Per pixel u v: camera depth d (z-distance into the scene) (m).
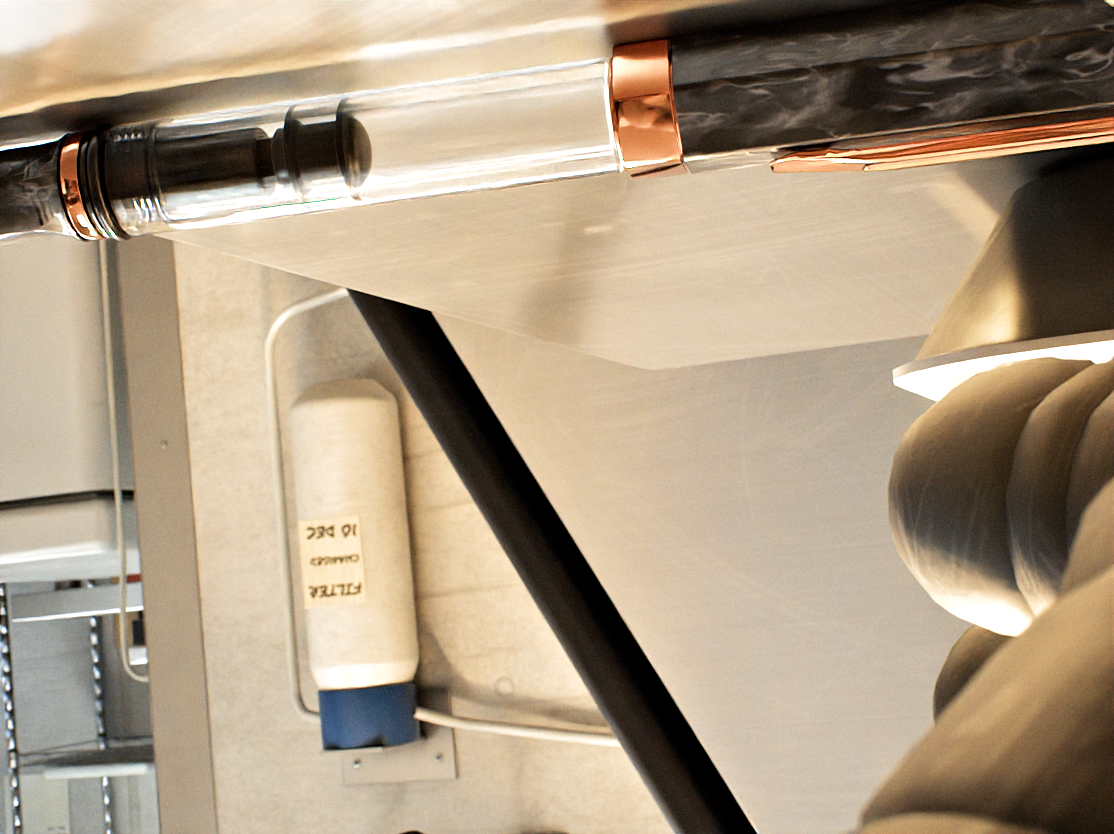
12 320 2.020
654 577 0.830
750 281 0.368
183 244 1.843
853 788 0.797
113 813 5.482
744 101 0.194
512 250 0.312
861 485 0.802
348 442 1.665
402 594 1.675
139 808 5.455
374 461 1.672
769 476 0.815
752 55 0.195
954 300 0.280
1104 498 0.054
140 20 0.177
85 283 2.004
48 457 1.997
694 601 0.823
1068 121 0.191
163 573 1.829
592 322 0.404
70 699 5.549
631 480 0.835
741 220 0.304
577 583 0.855
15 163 0.211
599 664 0.842
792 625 0.809
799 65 0.192
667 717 0.848
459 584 1.730
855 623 0.800
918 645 0.791
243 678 1.797
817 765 0.802
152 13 0.175
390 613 1.662
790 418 0.814
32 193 0.209
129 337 1.855
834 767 0.800
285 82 0.202
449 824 1.721
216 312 1.827
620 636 0.861
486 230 0.293
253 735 1.790
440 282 0.336
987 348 0.260
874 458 0.801
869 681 0.797
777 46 0.195
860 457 0.803
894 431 0.799
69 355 1.995
